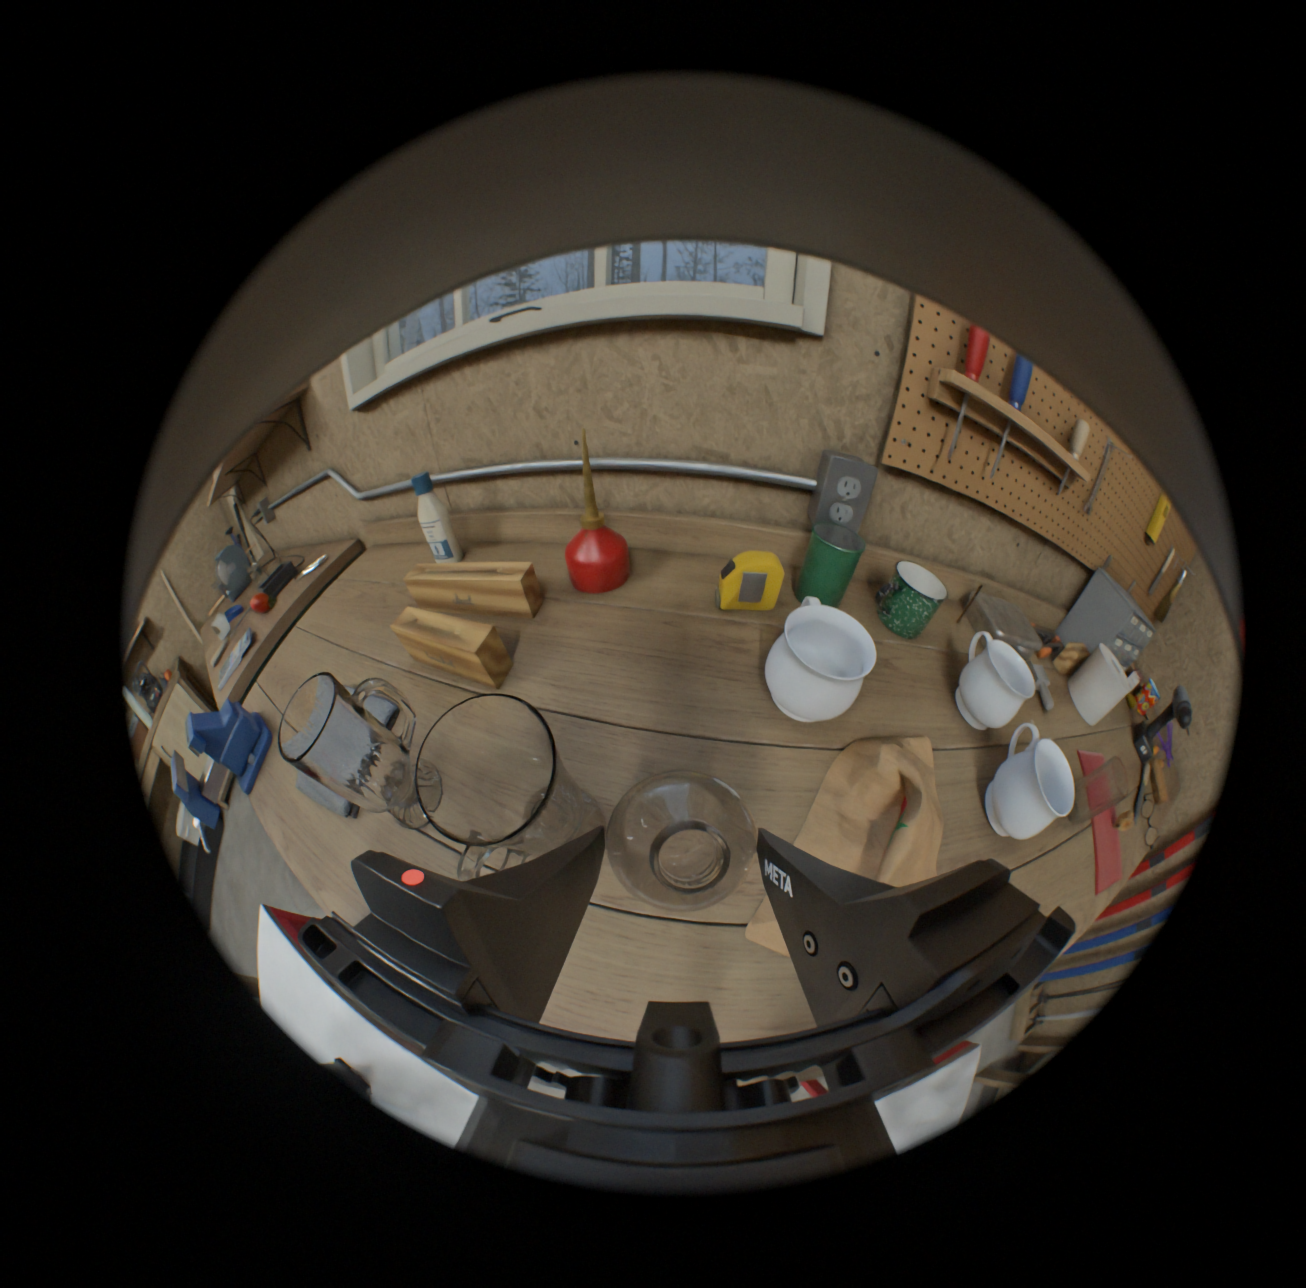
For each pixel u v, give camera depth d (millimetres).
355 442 372
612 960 146
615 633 374
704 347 295
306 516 514
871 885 51
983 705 256
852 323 232
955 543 412
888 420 314
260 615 341
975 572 437
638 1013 114
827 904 51
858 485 347
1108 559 253
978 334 144
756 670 344
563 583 438
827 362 281
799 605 425
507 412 371
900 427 299
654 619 393
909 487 373
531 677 323
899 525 421
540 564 472
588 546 386
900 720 297
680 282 260
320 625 353
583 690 316
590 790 245
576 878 73
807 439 364
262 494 415
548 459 420
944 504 373
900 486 377
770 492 432
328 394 264
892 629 392
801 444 371
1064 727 258
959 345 184
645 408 365
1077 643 316
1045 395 159
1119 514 180
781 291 251
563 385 343
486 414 371
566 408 369
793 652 252
